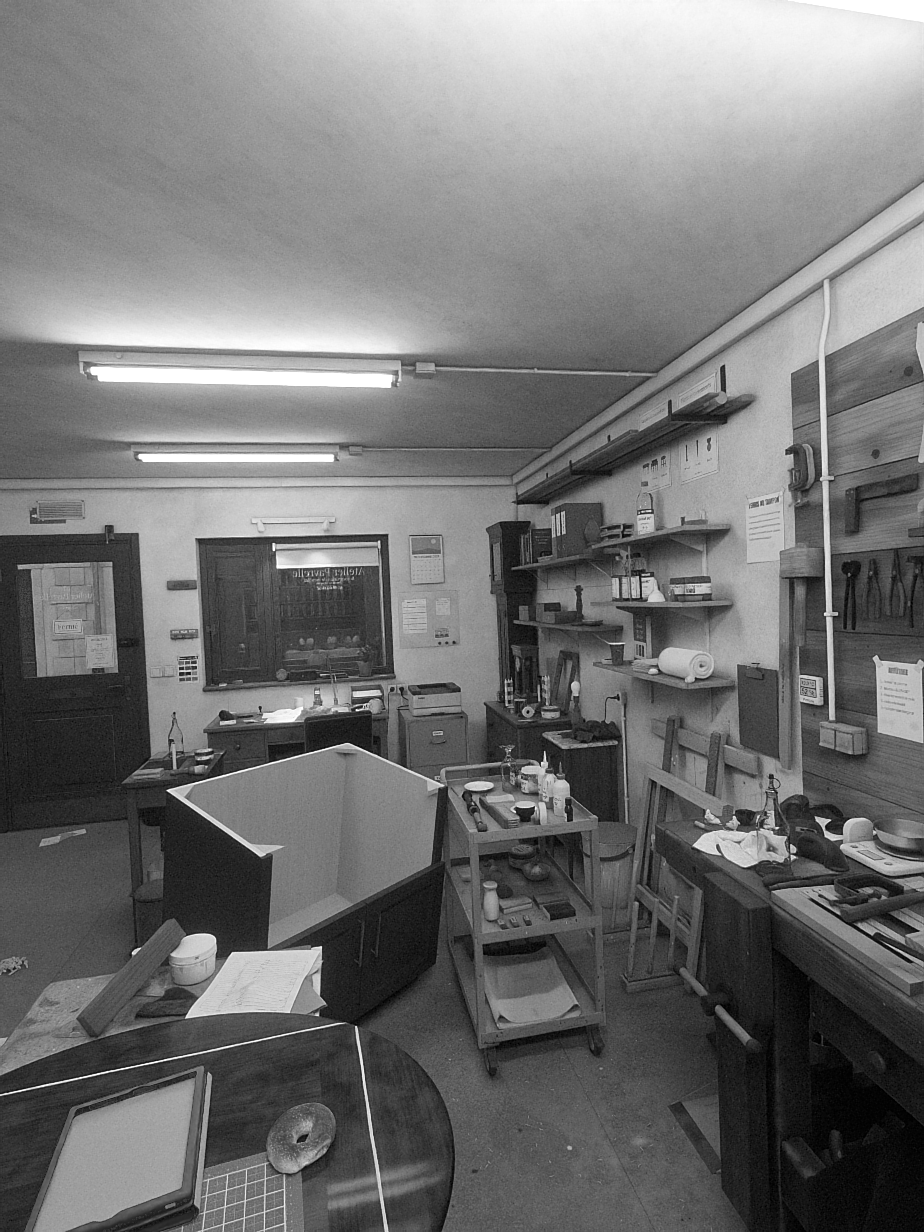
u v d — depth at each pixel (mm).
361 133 1376
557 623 4041
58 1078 1111
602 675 3869
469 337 2488
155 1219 823
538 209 1676
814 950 1315
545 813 2206
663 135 1422
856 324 1902
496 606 5470
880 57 1234
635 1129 1905
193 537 4982
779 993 1483
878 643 1852
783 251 1943
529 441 4238
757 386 2352
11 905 3551
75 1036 1282
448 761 4787
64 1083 1099
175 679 4972
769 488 2314
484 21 1120
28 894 3682
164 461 3991
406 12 1097
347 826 2921
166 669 4941
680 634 2964
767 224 1793
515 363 2791
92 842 4468
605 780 3578
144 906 2881
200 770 3136
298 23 1109
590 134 1409
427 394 3165
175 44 1140
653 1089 2054
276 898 2728
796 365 2152
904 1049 1110
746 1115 1480
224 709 5046
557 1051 2242
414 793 2637
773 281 2133
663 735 3088
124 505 4881
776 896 1437
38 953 3037
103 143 1373
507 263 1944
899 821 1690
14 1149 967
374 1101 1030
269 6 1075
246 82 1229
